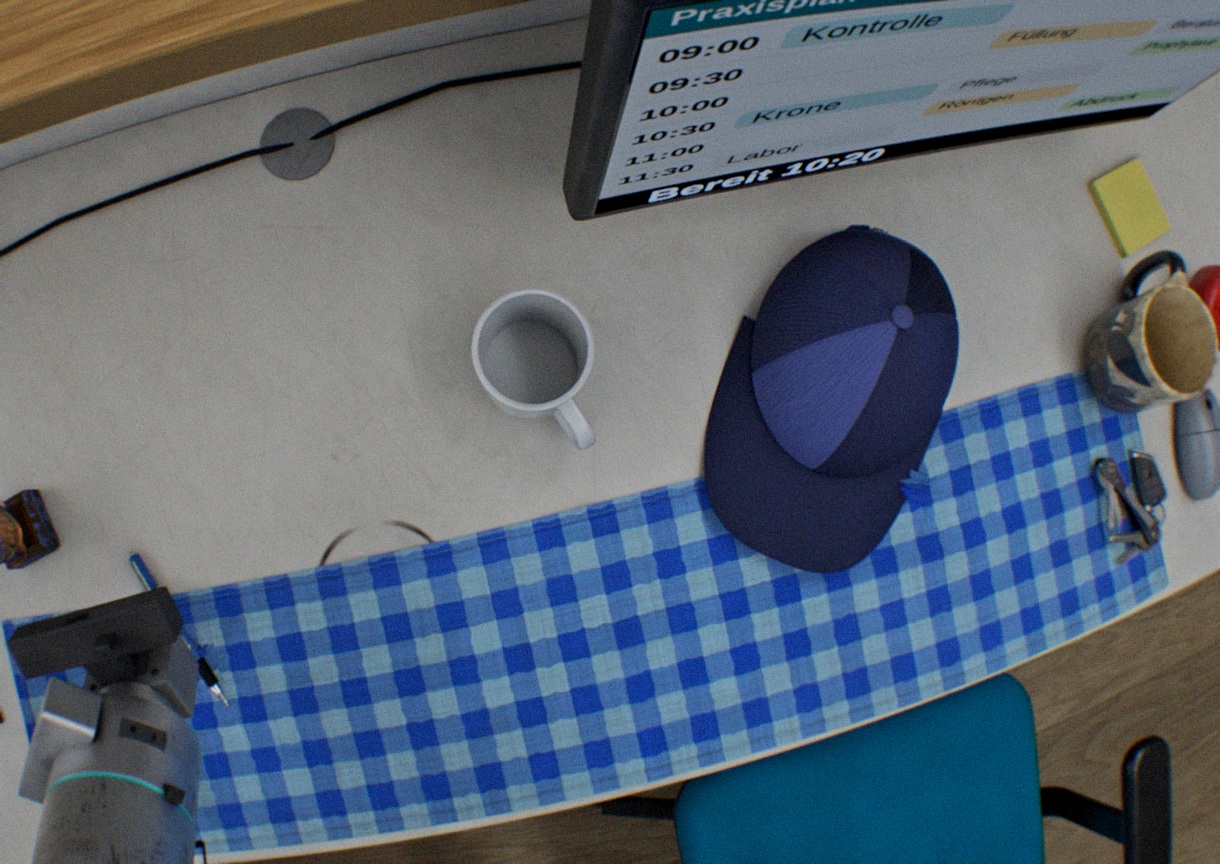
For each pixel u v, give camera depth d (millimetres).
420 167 765
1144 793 781
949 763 947
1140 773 785
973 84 522
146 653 608
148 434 736
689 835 951
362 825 688
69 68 421
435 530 724
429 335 745
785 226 756
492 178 763
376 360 743
